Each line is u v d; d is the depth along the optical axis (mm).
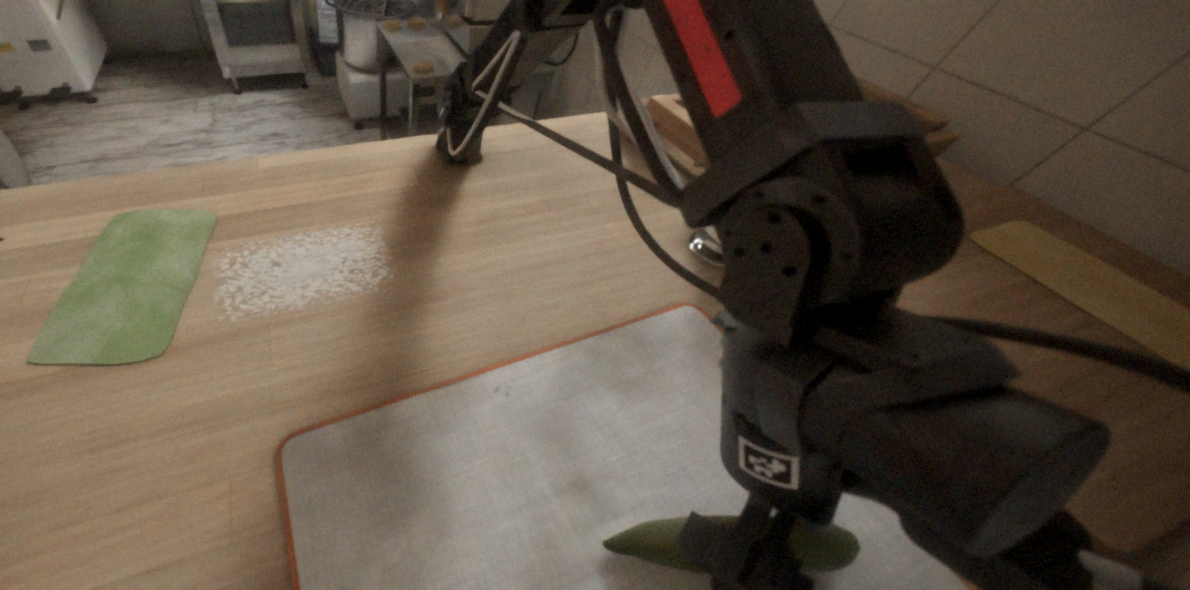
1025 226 572
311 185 590
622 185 340
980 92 682
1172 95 535
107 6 2639
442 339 433
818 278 181
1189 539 341
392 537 313
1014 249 539
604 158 296
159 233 511
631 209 343
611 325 455
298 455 348
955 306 472
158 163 2066
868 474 177
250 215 543
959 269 512
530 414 380
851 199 169
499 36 424
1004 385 159
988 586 188
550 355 422
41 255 482
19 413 364
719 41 209
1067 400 400
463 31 1557
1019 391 156
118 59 2794
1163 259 562
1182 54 525
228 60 2329
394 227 541
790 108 183
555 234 546
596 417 381
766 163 193
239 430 363
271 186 584
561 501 334
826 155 173
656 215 582
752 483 251
